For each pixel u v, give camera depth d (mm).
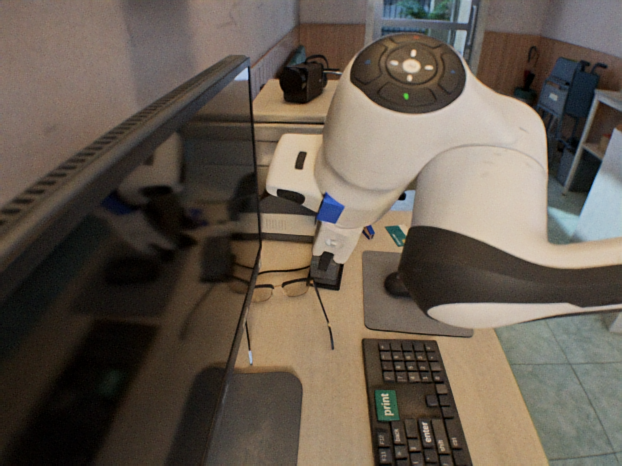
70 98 416
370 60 228
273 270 768
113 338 178
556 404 1268
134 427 198
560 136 3109
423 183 276
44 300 129
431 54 225
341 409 514
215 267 355
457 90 215
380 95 218
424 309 255
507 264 213
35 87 358
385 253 817
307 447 468
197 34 830
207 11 886
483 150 247
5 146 325
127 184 188
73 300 146
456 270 222
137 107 580
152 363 223
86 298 155
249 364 579
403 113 215
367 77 224
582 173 2632
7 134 326
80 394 150
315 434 483
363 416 505
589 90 2556
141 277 207
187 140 269
